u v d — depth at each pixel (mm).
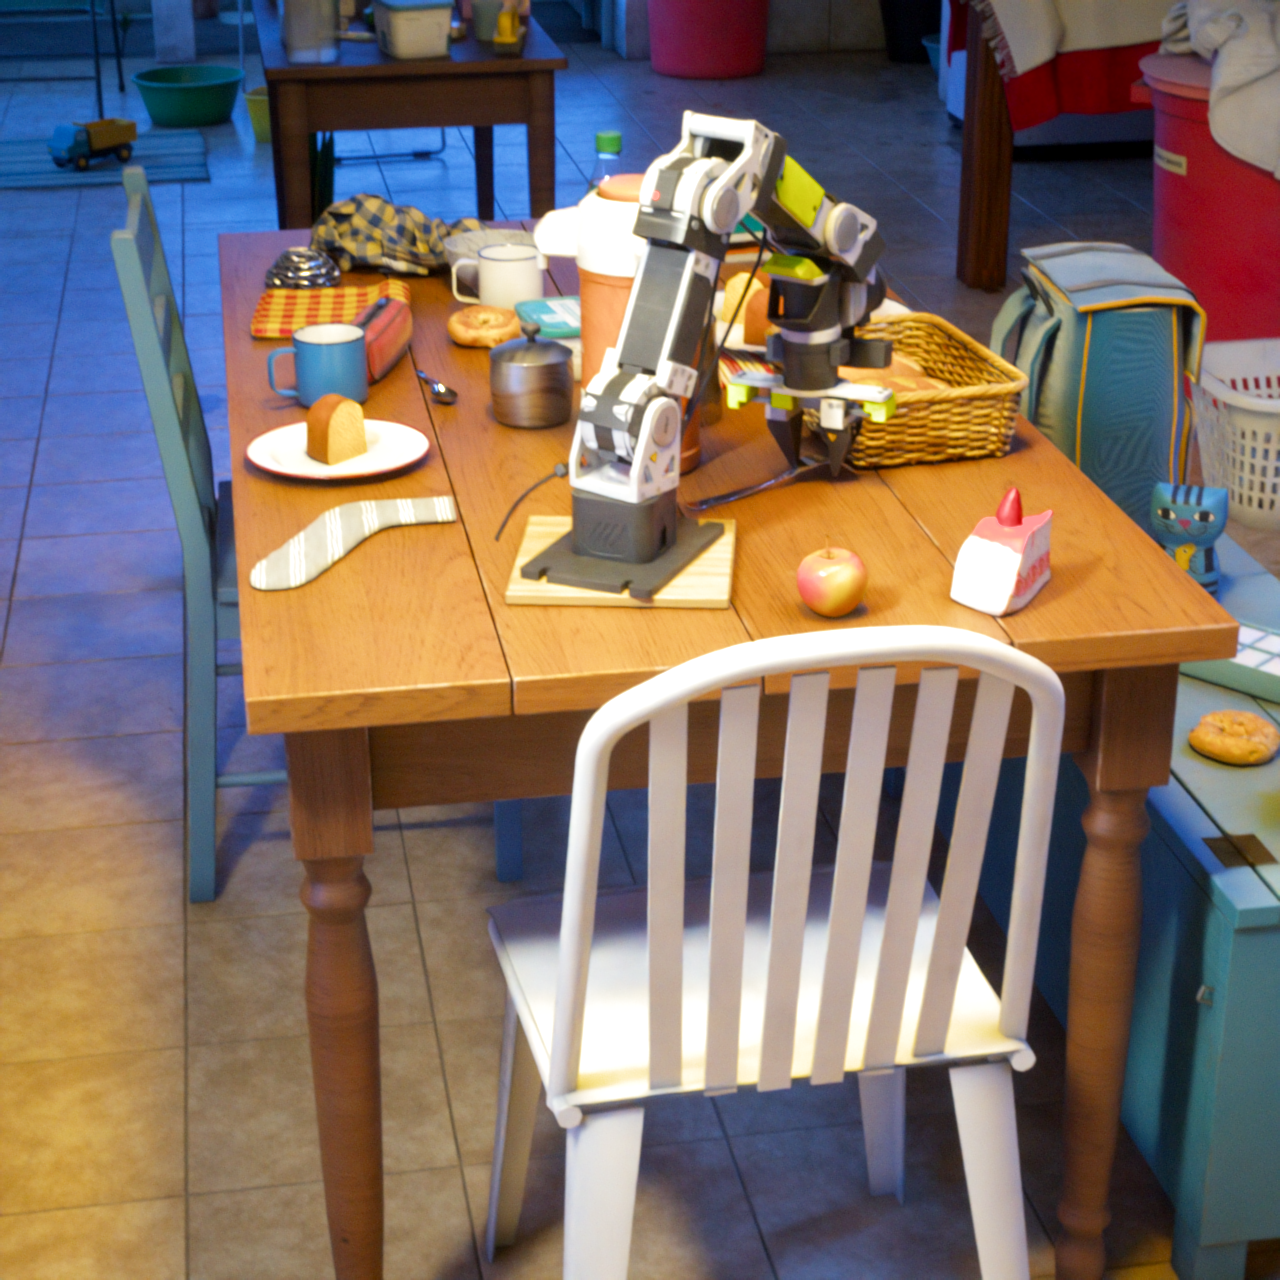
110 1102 2769
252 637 2058
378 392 2698
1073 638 2051
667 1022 1988
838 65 8973
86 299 5990
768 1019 1995
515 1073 2421
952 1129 2711
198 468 3335
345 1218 2225
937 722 1853
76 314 5863
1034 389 3077
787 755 1835
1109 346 2929
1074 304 2930
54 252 6430
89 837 3367
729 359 2795
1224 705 2656
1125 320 2920
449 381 2735
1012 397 2440
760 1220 2560
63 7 7842
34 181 7193
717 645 2037
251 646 2040
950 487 2398
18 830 3387
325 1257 2507
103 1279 2476
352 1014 2134
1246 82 4663
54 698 3797
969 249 6006
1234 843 2353
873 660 1791
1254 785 2476
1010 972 2058
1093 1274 2406
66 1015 2942
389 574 2190
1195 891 2342
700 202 2114
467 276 3038
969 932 3113
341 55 4670
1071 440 2978
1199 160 4837
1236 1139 2357
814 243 2277
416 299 3059
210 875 3181
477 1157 2667
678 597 2107
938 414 2429
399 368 2783
